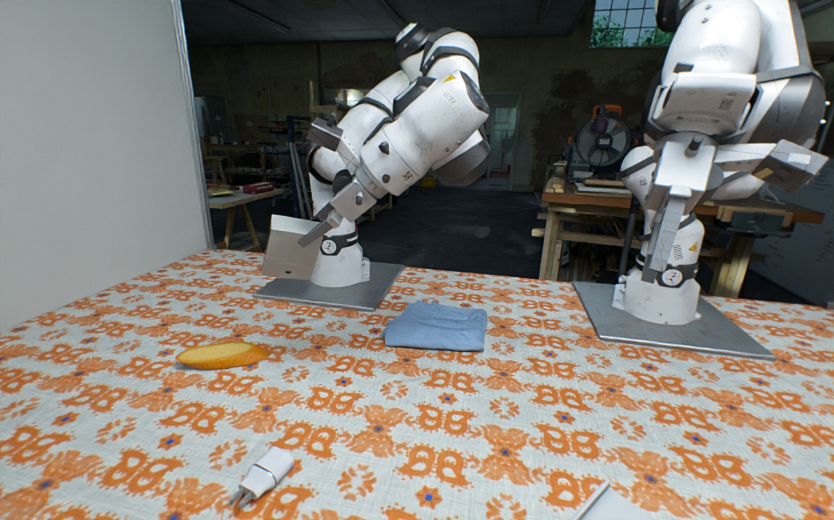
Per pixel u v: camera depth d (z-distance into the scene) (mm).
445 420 572
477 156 599
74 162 895
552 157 8485
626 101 7852
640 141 3543
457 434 546
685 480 481
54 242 868
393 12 6264
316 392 626
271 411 581
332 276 1013
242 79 9636
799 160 369
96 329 801
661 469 496
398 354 738
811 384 677
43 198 839
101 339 764
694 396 638
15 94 775
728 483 479
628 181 848
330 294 973
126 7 984
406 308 919
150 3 1049
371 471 483
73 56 873
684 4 584
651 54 7526
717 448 532
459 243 4562
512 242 4659
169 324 828
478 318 826
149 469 478
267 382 647
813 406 621
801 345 806
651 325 853
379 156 515
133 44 1011
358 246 1073
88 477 465
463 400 615
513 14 6515
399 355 735
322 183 1002
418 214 6105
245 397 610
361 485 464
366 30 7756
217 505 435
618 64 7700
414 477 476
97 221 959
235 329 814
